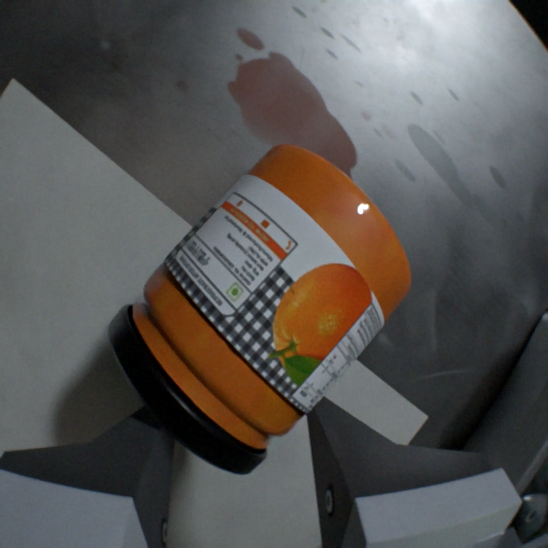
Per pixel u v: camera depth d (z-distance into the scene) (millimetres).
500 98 195
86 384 182
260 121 178
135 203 175
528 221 208
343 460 84
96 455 79
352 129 185
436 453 84
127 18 161
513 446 161
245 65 173
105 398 185
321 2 174
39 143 163
